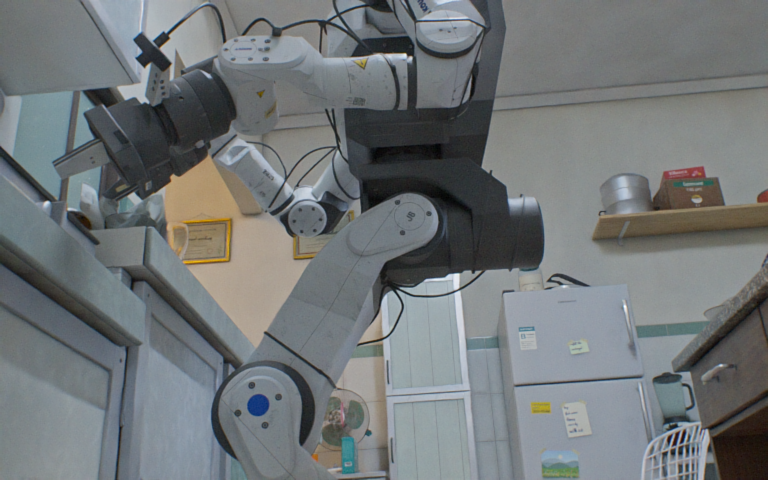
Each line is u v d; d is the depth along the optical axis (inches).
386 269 47.92
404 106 40.27
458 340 157.60
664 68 189.16
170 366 49.78
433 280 163.03
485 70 50.39
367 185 51.18
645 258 178.76
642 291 175.66
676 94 195.27
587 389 142.34
